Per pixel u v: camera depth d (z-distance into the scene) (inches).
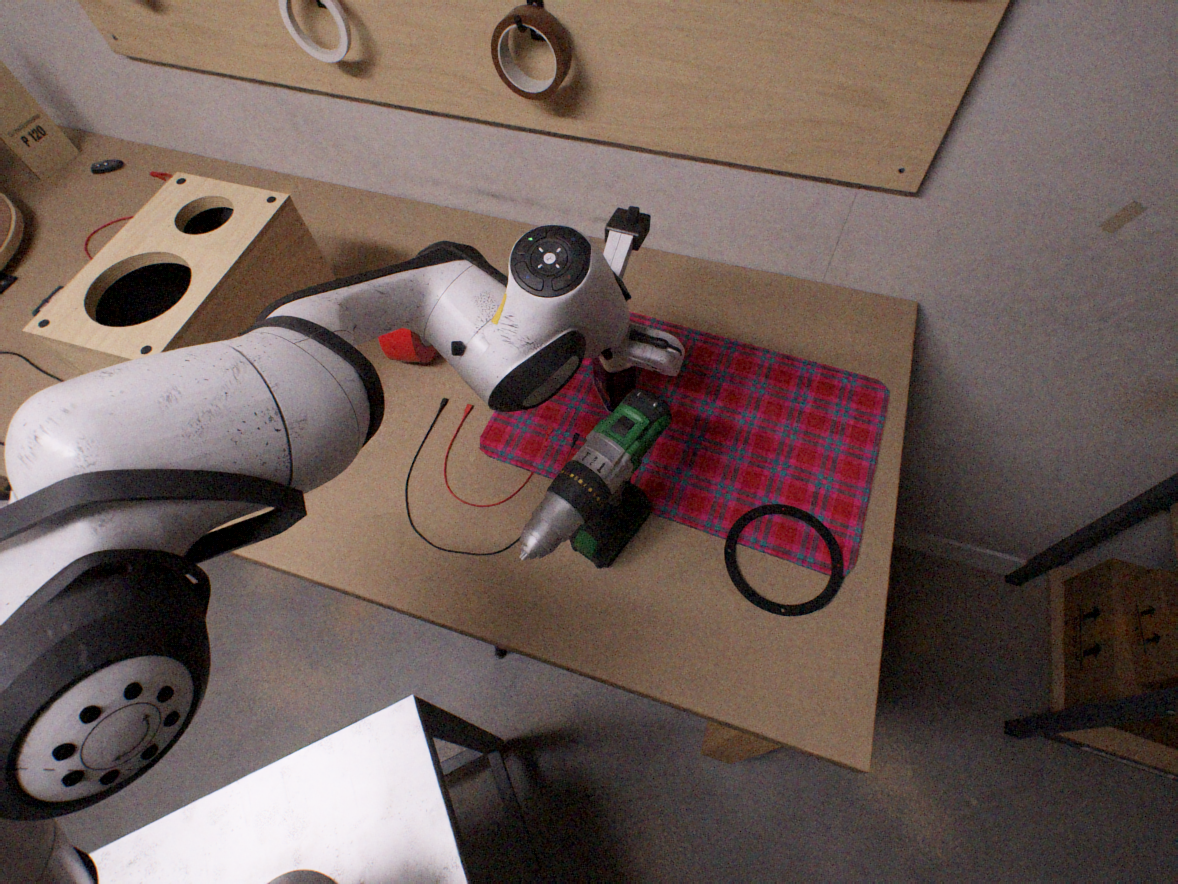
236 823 30.84
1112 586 51.87
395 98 38.33
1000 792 54.88
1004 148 30.40
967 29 26.25
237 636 64.45
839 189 34.83
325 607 65.55
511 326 21.57
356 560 32.27
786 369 36.96
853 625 29.60
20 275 43.79
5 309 42.22
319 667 62.53
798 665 28.80
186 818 31.05
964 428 48.13
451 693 60.75
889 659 60.64
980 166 31.44
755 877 52.54
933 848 53.07
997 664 60.05
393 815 30.69
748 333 38.63
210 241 30.23
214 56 40.22
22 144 46.98
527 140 38.72
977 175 31.85
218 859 30.14
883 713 58.31
